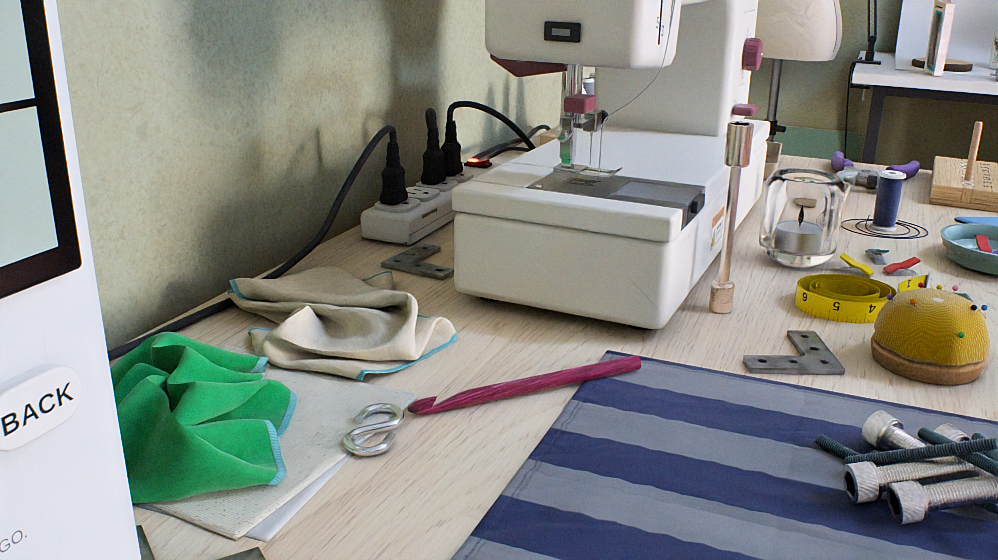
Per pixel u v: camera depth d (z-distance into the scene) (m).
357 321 0.587
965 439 0.448
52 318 0.169
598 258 0.594
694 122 0.817
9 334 0.160
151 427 0.434
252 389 0.481
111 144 0.572
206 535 0.394
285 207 0.761
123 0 0.562
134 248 0.606
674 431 0.485
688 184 0.645
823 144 2.704
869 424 0.465
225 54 0.660
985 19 2.396
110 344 0.599
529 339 0.599
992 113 2.511
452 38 1.005
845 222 0.872
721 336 0.609
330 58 0.788
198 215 0.661
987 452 0.435
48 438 0.172
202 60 0.638
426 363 0.562
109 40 0.557
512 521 0.407
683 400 0.520
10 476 0.165
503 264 0.626
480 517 0.411
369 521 0.407
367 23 0.835
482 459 0.458
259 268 0.740
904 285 0.674
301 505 0.417
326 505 0.418
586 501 0.422
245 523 0.401
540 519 0.409
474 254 0.634
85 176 0.557
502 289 0.633
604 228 0.585
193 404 0.438
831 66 2.642
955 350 0.532
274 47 0.713
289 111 0.745
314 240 0.713
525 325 0.621
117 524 0.193
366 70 0.847
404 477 0.441
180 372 0.460
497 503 0.420
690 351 0.585
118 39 0.564
